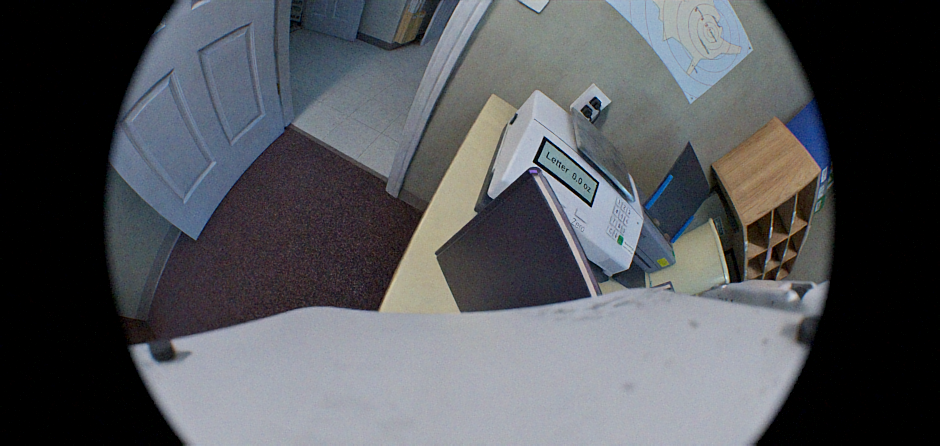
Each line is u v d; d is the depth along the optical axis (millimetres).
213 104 392
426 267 289
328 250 953
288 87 870
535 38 450
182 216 399
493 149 463
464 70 591
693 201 445
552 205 146
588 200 340
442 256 282
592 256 380
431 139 862
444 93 677
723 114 321
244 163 786
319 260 910
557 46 448
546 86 560
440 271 296
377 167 1280
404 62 1925
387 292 254
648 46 330
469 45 518
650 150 574
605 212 354
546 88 565
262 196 852
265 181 886
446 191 358
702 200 439
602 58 424
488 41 494
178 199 355
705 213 629
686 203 451
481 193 361
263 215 825
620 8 284
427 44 2364
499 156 391
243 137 690
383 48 1898
